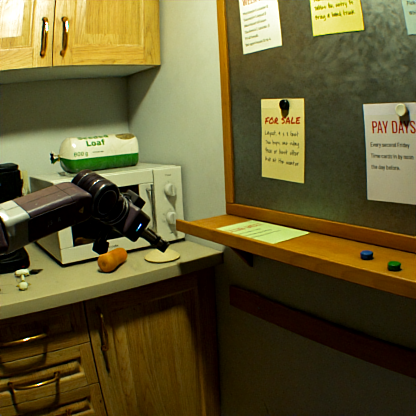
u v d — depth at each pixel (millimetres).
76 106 1604
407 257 771
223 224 1145
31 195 607
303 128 994
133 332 1239
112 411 1214
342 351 982
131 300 1222
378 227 864
